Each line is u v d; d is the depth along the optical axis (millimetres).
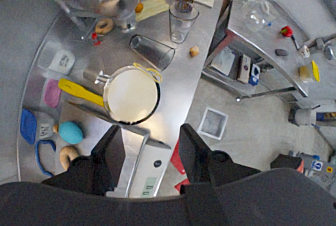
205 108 1315
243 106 1375
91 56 356
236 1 411
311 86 773
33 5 125
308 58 541
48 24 219
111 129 73
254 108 1398
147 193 324
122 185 275
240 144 1371
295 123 1333
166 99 388
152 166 319
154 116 383
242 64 1004
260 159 1421
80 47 348
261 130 1416
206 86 1318
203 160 58
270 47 427
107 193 269
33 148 303
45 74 310
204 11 407
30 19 142
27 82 227
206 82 1318
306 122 1108
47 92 327
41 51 243
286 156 1308
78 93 299
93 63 358
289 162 1167
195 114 1302
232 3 407
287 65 444
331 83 513
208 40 406
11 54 134
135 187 303
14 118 200
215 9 414
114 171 59
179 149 95
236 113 1362
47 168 321
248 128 1385
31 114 218
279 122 1470
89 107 357
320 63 475
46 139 326
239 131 1368
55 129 310
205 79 1317
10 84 161
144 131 380
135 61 376
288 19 432
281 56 438
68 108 258
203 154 58
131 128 333
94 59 358
